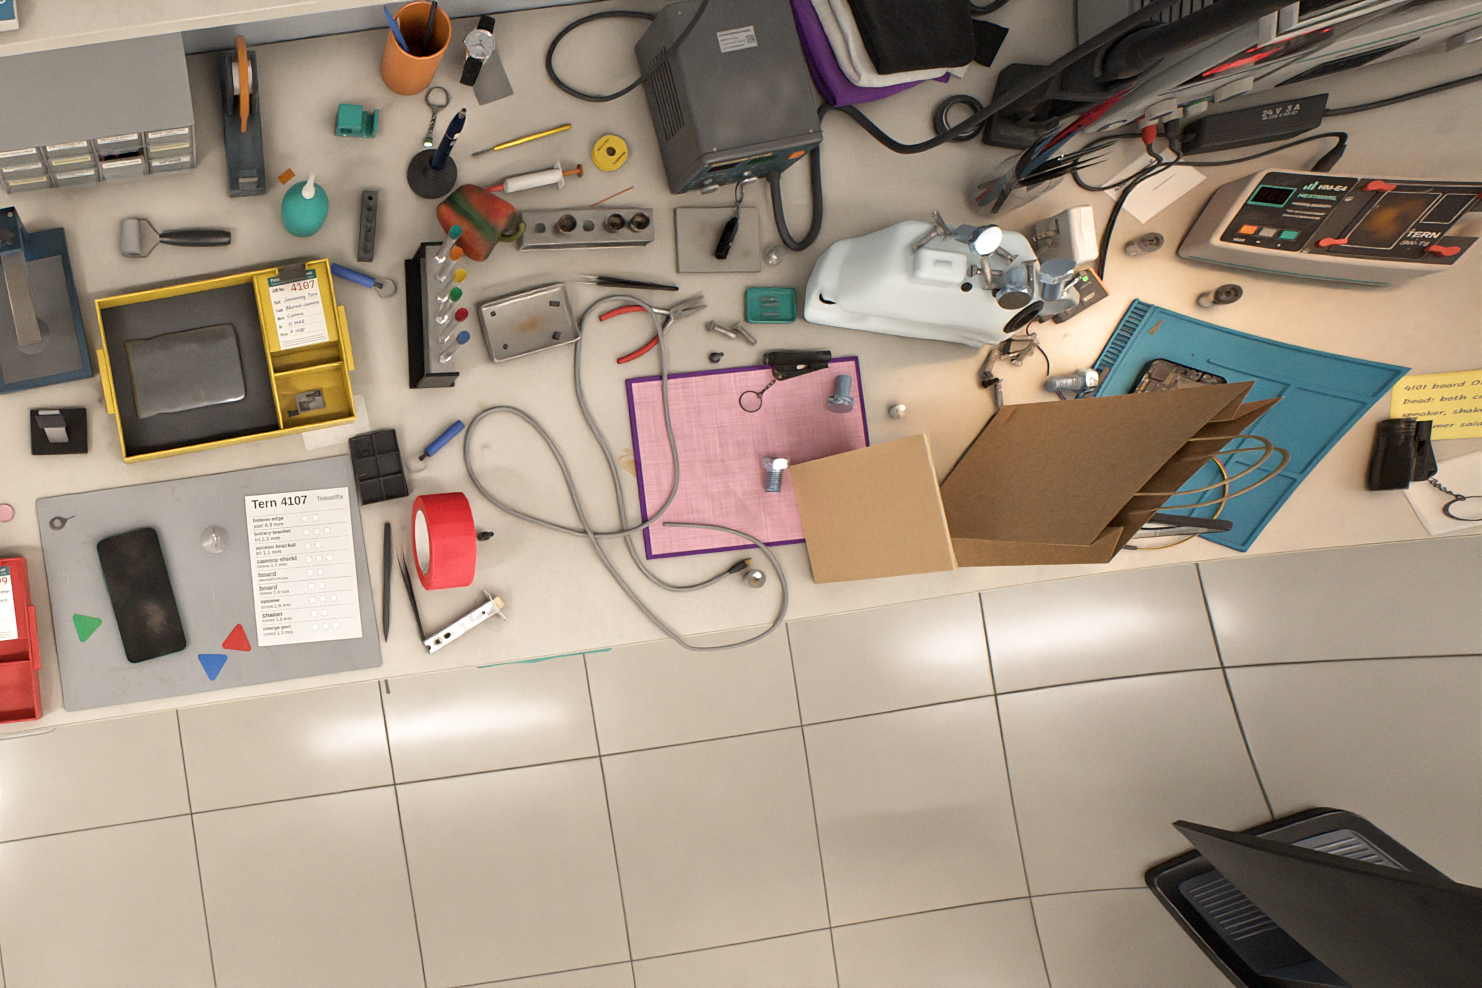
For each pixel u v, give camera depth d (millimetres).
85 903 2107
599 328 1358
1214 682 2123
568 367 1356
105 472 1352
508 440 1353
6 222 1251
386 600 1340
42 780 2114
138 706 1342
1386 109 1366
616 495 1351
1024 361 1357
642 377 1356
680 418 1350
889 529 1210
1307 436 1352
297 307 1328
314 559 1344
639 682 2122
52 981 2102
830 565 1308
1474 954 1690
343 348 1321
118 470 1352
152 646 1333
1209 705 2122
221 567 1345
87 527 1346
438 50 1328
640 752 2117
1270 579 2129
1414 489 1351
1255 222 1326
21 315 1264
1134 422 1167
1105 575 2130
